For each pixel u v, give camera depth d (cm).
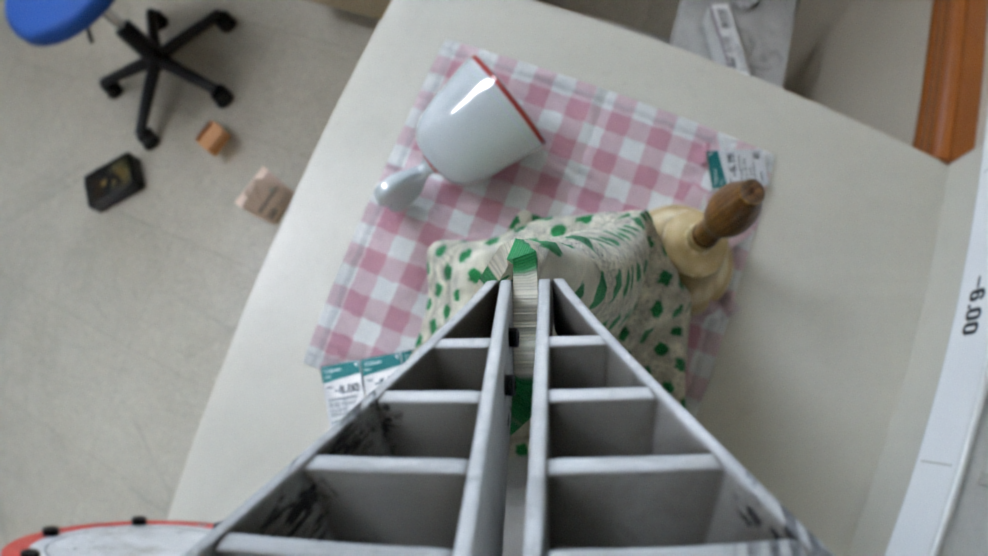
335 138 45.9
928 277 41.2
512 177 44.4
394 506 6.6
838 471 39.7
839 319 41.4
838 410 40.4
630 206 43.6
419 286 43.6
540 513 5.5
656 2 143.9
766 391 41.0
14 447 135.9
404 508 6.6
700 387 41.3
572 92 45.2
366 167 45.3
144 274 140.8
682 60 45.3
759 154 42.6
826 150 43.5
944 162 42.9
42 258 143.8
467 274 37.2
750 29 88.1
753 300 42.1
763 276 42.3
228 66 148.5
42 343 139.9
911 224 42.1
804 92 103.4
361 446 7.2
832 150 43.4
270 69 147.4
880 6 73.4
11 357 139.9
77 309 140.6
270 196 131.6
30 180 148.0
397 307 43.4
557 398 7.1
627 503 6.3
